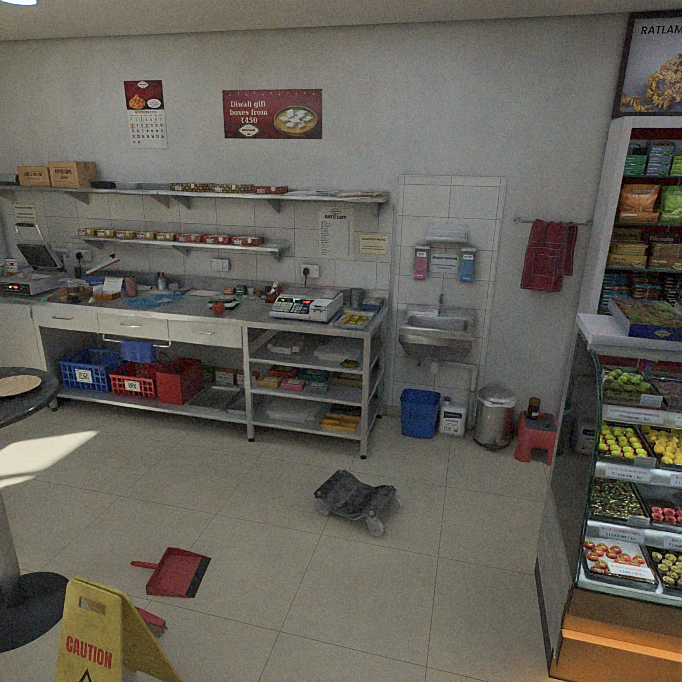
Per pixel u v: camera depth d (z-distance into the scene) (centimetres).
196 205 372.7
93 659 153.4
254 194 332.8
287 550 253.4
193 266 389.2
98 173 384.8
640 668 173.7
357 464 326.7
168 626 211.0
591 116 295.0
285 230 362.0
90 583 154.6
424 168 326.4
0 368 210.4
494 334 349.1
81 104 370.5
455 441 355.9
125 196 384.7
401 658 199.2
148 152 369.5
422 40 303.9
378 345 357.1
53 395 188.8
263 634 208.2
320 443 350.3
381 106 321.1
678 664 169.5
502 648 204.1
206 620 214.1
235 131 348.6
